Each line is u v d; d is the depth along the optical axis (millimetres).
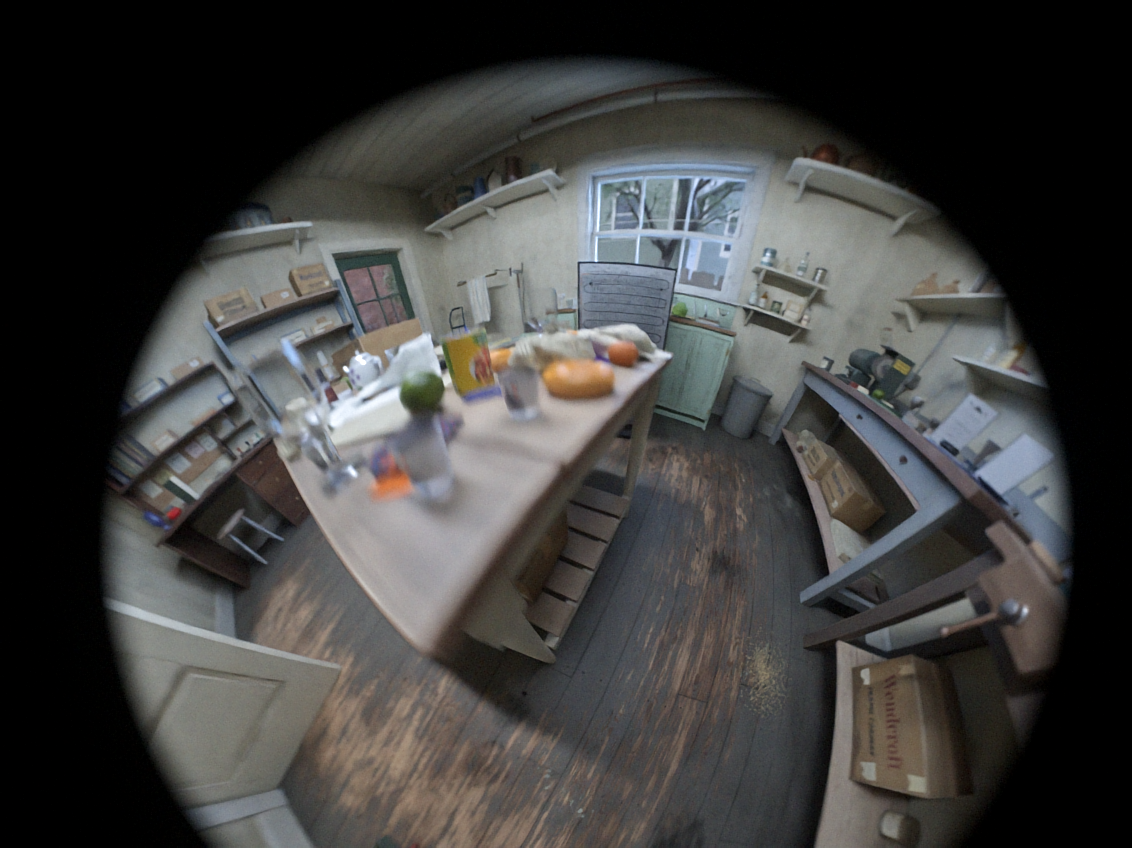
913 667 275
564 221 979
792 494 1372
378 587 121
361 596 894
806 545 1099
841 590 711
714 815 425
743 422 1648
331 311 873
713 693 706
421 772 497
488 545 142
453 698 690
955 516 220
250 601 749
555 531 710
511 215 966
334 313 906
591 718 681
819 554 1058
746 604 910
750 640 814
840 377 833
